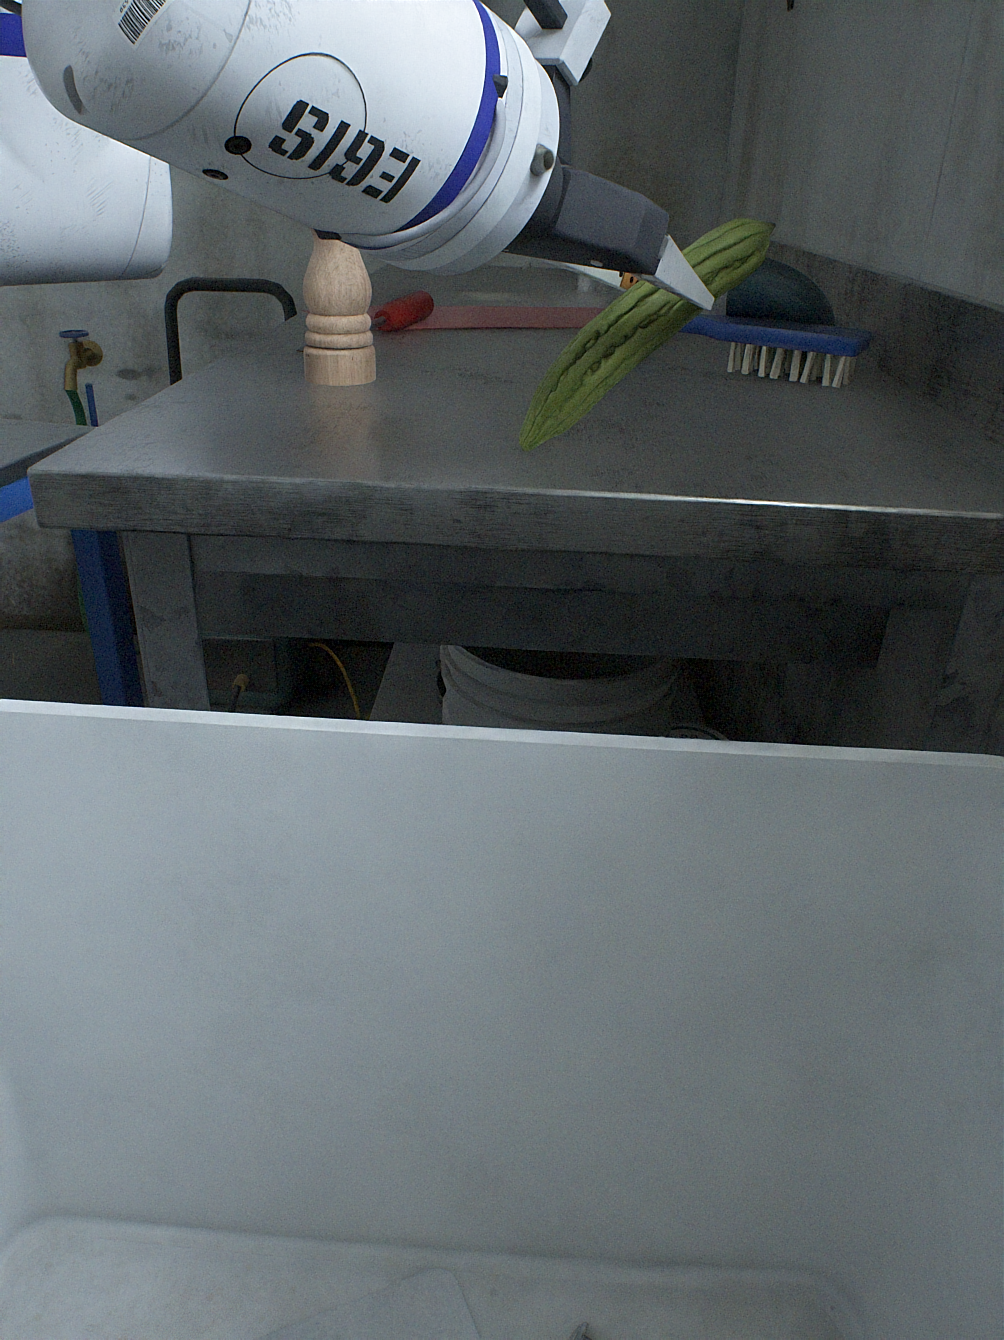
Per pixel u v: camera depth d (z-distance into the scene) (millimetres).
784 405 689
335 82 276
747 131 1581
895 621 849
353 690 2103
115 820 372
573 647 684
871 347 861
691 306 520
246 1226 476
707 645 677
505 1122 432
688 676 1620
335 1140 444
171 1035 420
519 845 366
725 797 353
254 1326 442
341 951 394
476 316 1025
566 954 388
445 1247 474
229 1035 418
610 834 362
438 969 395
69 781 365
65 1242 474
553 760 350
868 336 762
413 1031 411
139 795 366
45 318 1957
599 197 399
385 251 359
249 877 380
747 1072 411
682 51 1672
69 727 355
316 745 353
